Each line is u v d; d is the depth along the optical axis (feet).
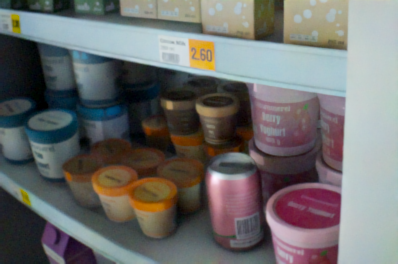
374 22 0.542
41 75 2.609
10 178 1.896
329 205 1.520
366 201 0.594
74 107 2.406
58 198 1.878
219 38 1.305
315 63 1.214
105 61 2.241
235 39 1.289
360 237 0.609
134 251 1.547
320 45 1.357
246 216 1.629
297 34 1.376
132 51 1.464
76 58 2.197
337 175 1.724
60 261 1.982
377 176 0.580
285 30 1.387
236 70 1.313
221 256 1.639
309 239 1.357
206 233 1.785
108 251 1.618
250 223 1.645
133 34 1.447
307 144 1.894
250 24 1.419
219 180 1.598
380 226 0.593
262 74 1.282
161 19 1.757
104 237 1.603
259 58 1.276
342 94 1.194
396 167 0.567
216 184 1.599
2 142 2.056
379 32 0.542
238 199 1.600
